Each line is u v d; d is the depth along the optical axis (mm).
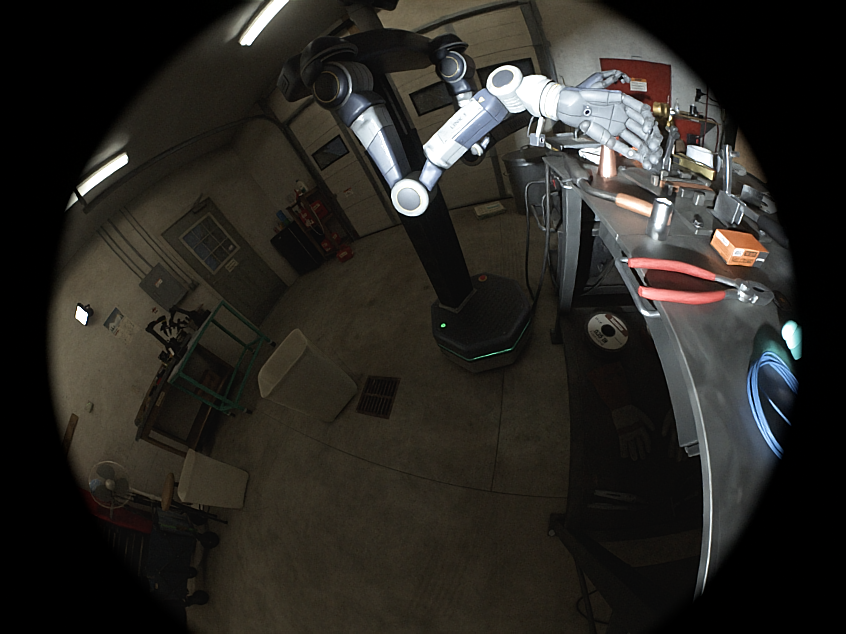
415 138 538
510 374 1004
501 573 498
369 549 709
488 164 1902
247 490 1134
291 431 1333
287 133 1801
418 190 394
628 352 622
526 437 802
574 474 502
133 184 726
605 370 614
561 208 728
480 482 765
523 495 670
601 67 643
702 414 67
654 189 193
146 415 979
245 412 1636
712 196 119
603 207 224
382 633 408
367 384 1326
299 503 961
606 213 214
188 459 926
